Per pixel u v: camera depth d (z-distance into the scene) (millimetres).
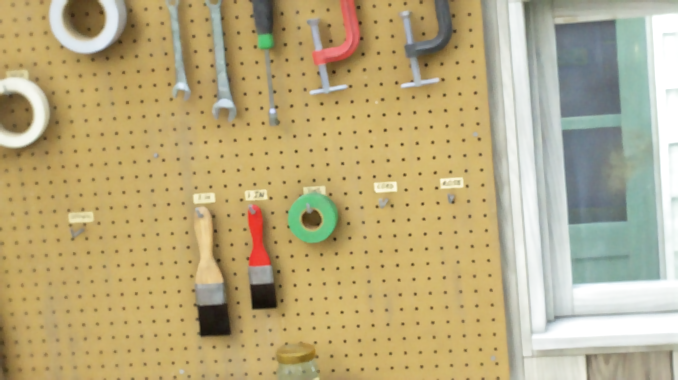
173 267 2780
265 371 2793
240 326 2783
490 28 2635
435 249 2700
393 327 2740
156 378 2828
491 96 2658
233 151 2720
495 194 2666
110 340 2826
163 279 2787
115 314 2815
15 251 2820
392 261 2716
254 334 2782
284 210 2728
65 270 2812
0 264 2829
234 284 2769
